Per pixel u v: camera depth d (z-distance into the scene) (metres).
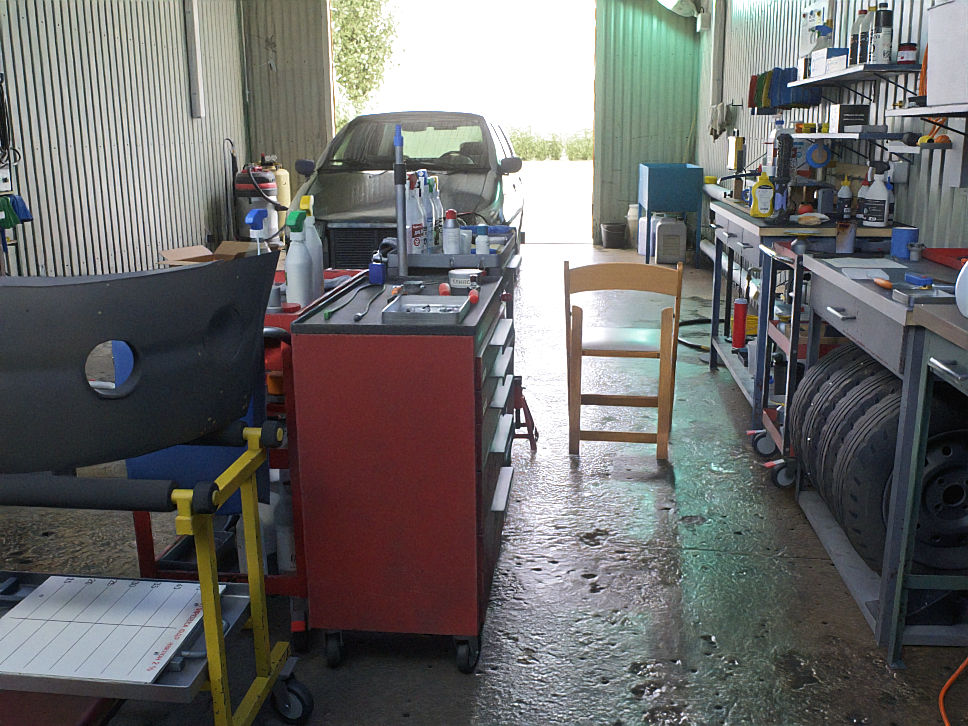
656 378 4.792
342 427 1.985
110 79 7.577
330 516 2.041
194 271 1.633
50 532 2.965
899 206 3.633
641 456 3.630
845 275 2.524
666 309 3.525
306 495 2.034
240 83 10.480
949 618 2.264
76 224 7.093
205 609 1.589
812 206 3.991
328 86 10.539
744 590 2.549
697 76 10.106
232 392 1.759
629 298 7.145
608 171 10.460
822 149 4.097
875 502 2.342
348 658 2.236
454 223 2.763
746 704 2.032
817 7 4.898
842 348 2.902
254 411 2.047
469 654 2.134
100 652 1.663
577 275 3.485
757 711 2.006
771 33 6.151
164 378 1.597
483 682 2.132
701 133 9.765
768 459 3.578
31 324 1.455
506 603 2.496
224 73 9.999
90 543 2.883
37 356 1.468
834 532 2.826
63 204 6.907
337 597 2.089
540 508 3.134
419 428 1.968
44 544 2.876
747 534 2.907
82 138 7.151
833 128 3.857
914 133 3.205
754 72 6.762
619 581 2.612
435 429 1.964
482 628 2.370
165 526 3.010
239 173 9.774
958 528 2.362
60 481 1.497
